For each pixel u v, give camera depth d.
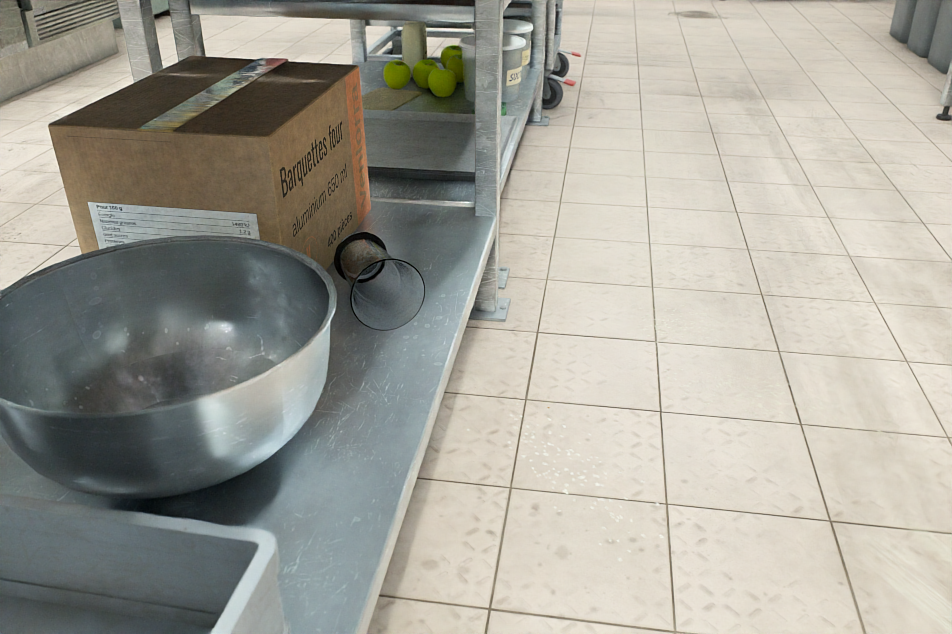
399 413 0.963
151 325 1.009
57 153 1.082
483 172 1.427
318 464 0.884
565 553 1.043
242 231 1.093
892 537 1.068
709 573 1.015
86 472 0.733
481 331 1.514
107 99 1.164
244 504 0.831
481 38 1.317
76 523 0.651
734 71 3.217
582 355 1.444
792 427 1.267
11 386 0.866
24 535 0.674
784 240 1.860
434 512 1.107
